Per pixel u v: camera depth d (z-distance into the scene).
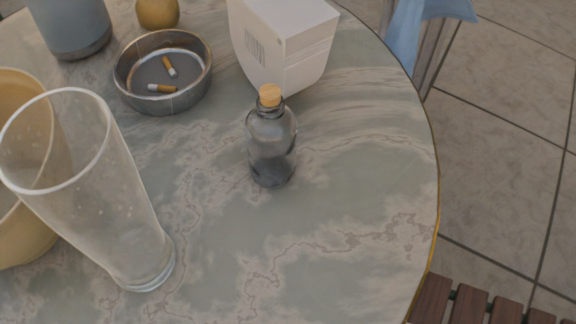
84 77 0.437
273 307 0.313
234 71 0.439
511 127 1.328
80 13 0.402
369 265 0.331
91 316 0.305
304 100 0.419
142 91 0.417
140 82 0.423
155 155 0.384
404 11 0.459
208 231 0.345
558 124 1.339
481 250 1.104
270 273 0.327
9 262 0.267
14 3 1.702
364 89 0.427
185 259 0.332
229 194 0.364
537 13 1.672
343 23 0.481
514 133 1.315
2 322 0.298
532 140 1.302
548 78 1.456
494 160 1.259
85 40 0.428
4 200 0.339
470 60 1.490
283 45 0.327
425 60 0.926
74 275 0.322
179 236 0.343
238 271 0.328
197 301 0.315
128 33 0.474
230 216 0.353
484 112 1.360
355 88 0.428
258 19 0.340
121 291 0.317
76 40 0.421
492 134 1.312
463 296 0.593
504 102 1.385
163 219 0.350
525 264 1.079
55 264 0.327
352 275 0.327
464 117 1.346
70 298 0.312
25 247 0.268
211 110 0.411
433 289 0.599
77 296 0.313
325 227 0.348
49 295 0.312
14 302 0.307
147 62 0.438
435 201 0.361
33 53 0.461
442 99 1.385
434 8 0.530
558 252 1.094
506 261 1.085
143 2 0.436
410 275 0.326
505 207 1.173
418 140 0.395
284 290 0.320
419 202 0.360
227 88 0.426
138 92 0.416
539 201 1.182
